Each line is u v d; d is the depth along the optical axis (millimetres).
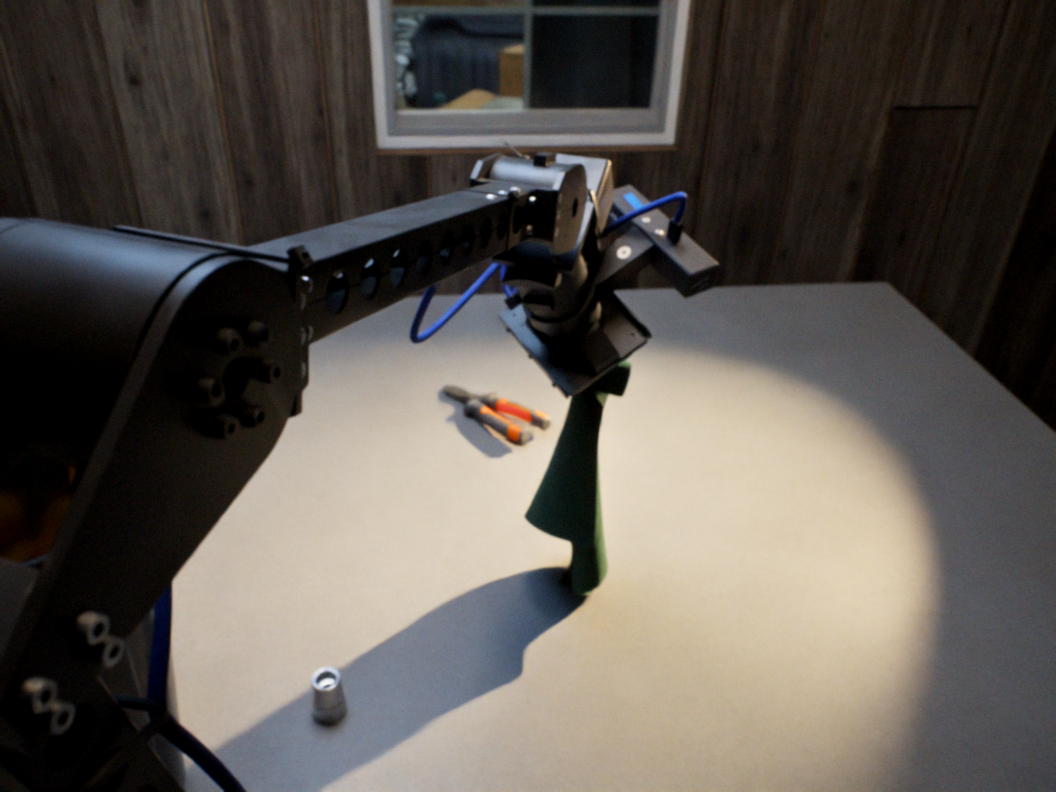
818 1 1642
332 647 873
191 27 1534
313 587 943
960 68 1744
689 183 1803
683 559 993
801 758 776
